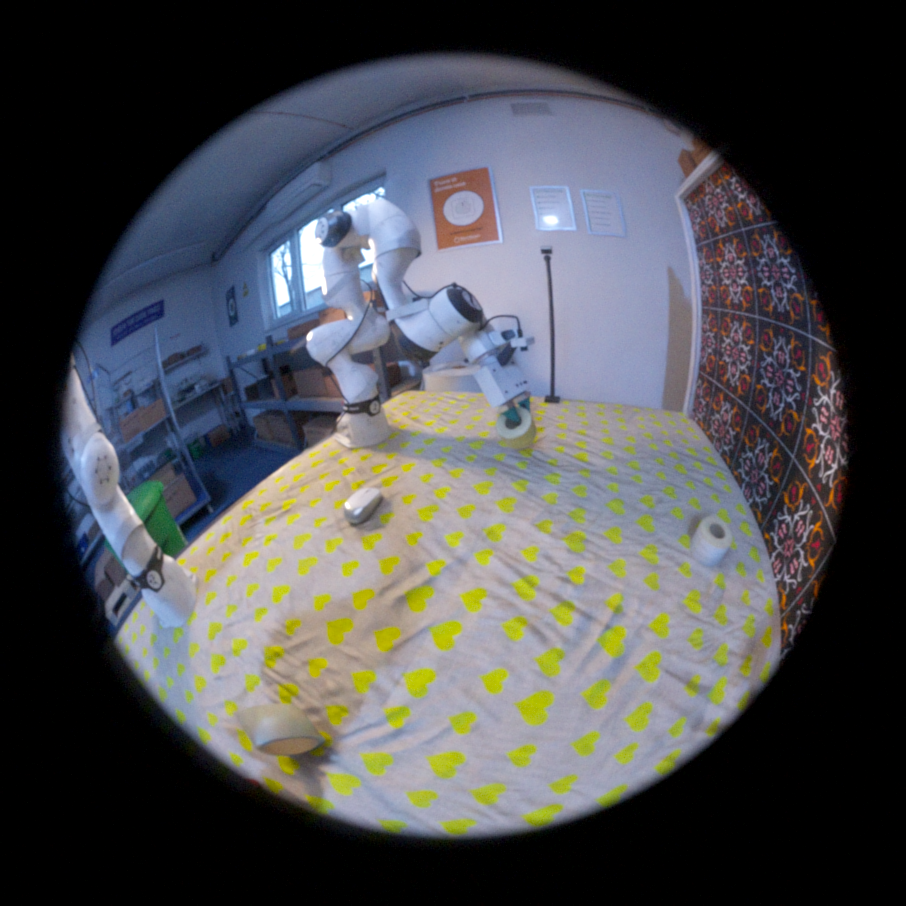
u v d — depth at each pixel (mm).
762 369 285
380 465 710
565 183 911
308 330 1609
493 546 435
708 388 612
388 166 1154
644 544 371
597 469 585
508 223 1198
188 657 164
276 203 1362
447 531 479
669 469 533
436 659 268
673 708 107
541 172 919
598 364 1418
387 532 488
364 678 239
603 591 317
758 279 187
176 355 2309
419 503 557
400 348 526
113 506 150
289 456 2442
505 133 787
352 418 788
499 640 285
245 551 435
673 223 738
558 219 1069
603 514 457
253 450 2709
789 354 158
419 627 313
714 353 541
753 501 321
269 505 581
